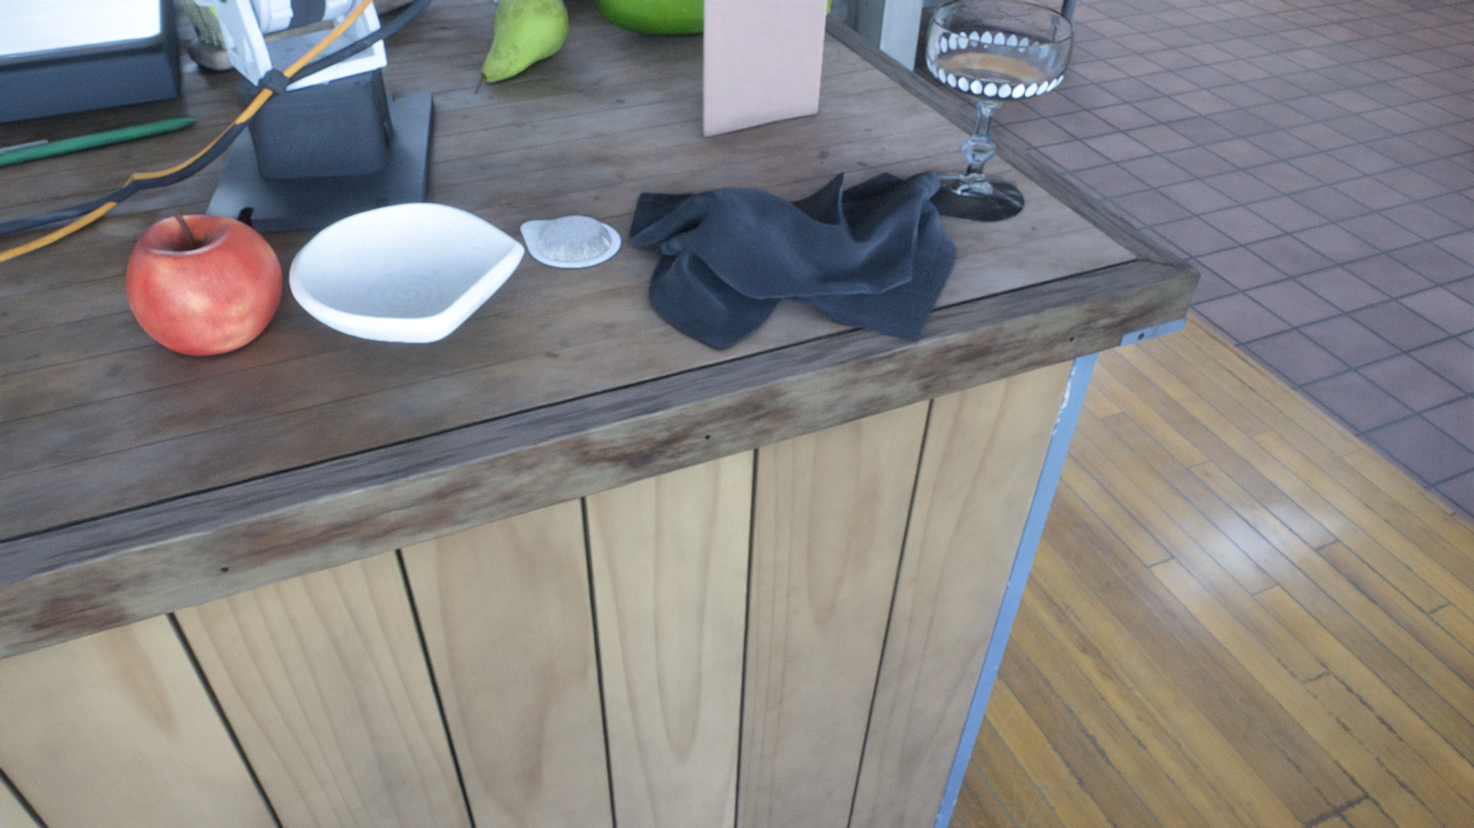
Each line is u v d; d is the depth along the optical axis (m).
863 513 0.675
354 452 0.478
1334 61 3.369
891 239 0.597
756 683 0.748
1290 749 1.395
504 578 0.574
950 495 0.704
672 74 0.826
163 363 0.524
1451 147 2.886
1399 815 1.323
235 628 0.516
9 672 0.476
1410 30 3.627
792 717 0.799
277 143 0.642
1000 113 2.972
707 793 0.817
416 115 0.734
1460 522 1.738
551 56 0.849
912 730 0.899
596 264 0.605
